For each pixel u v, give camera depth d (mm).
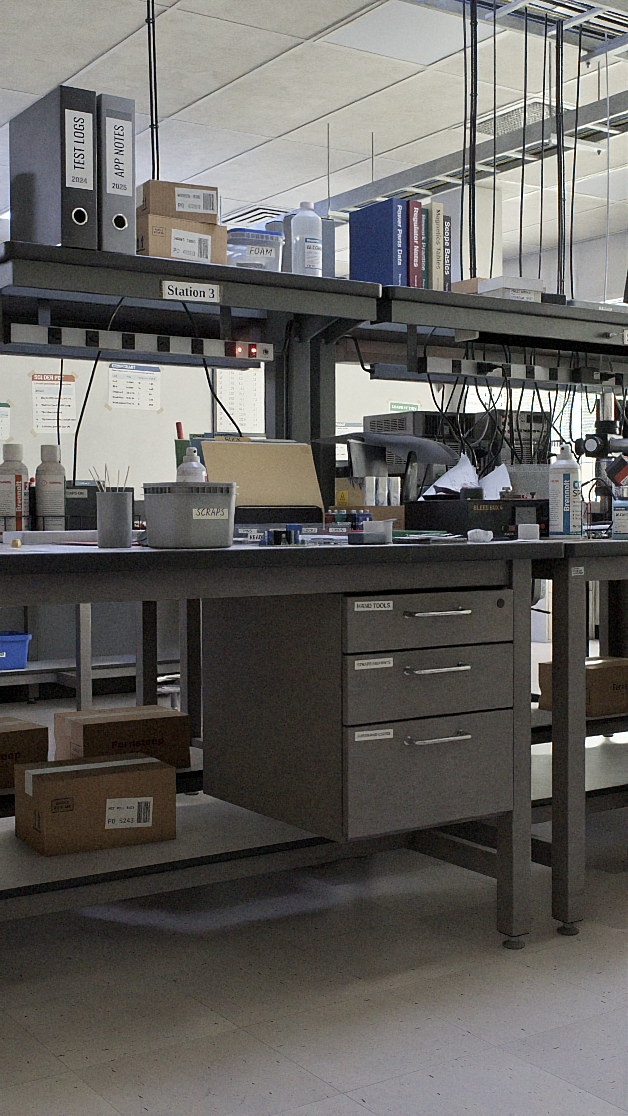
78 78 5609
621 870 3171
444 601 2459
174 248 2801
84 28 5032
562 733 2671
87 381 6265
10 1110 1900
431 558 2382
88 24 4991
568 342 3444
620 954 2565
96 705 5981
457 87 5755
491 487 3267
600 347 3513
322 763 2408
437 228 3262
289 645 2494
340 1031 2190
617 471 2815
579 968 2487
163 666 6044
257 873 2642
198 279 2786
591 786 3195
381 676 2380
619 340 3501
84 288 2642
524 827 2594
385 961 2533
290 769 2500
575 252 9115
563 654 2664
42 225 2675
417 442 3267
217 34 5105
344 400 7104
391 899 2943
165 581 2152
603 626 5065
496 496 3237
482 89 5783
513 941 2612
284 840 2680
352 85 5723
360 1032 2185
